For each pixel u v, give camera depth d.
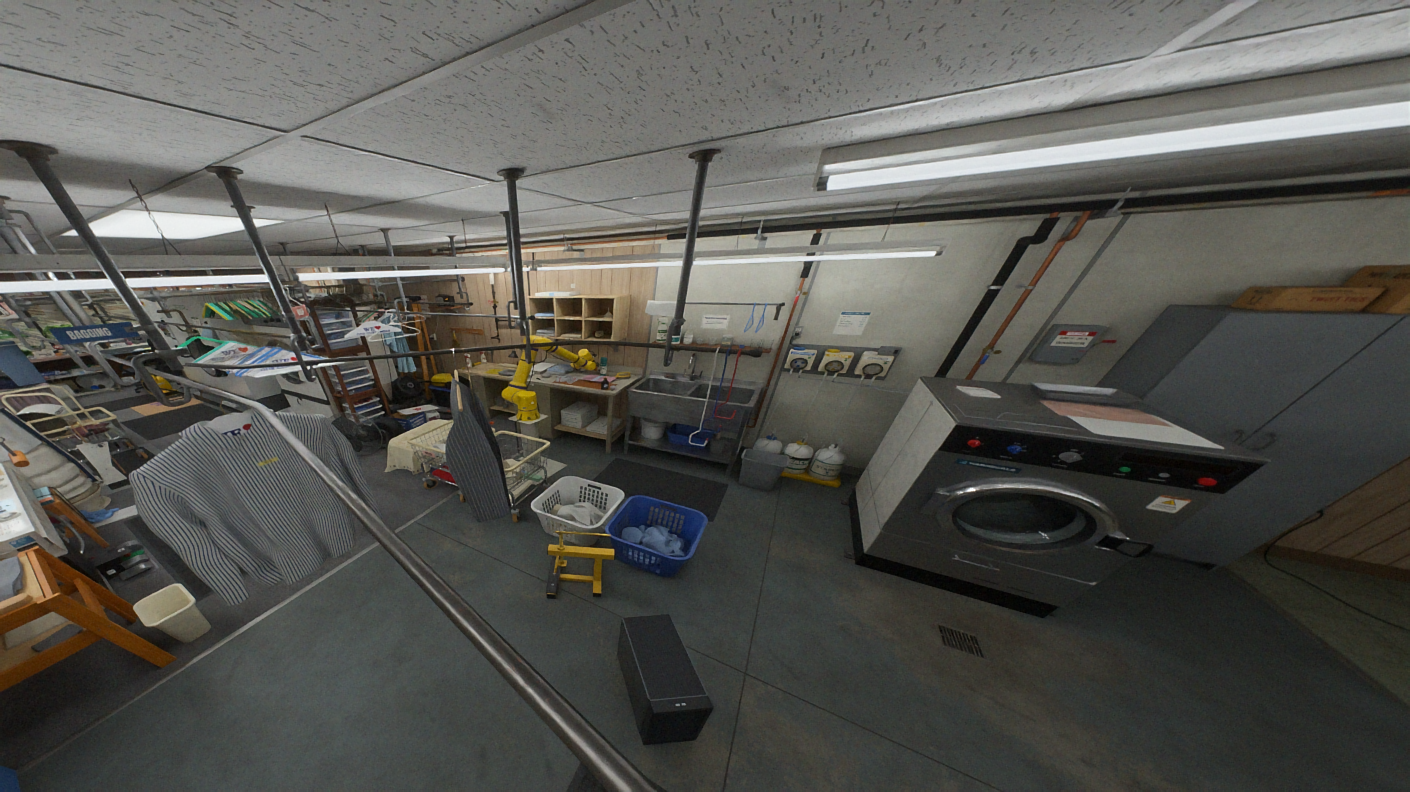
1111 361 2.141
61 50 0.432
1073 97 0.671
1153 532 1.496
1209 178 1.549
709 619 1.940
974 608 1.946
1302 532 2.102
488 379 4.438
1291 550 2.154
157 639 1.944
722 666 1.712
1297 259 1.706
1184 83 0.633
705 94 0.603
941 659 1.707
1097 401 1.766
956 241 2.211
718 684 1.640
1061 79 0.598
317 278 1.351
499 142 0.795
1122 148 0.718
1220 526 1.993
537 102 0.610
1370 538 1.994
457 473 1.287
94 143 0.717
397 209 1.553
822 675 1.660
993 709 1.513
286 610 2.086
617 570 2.275
